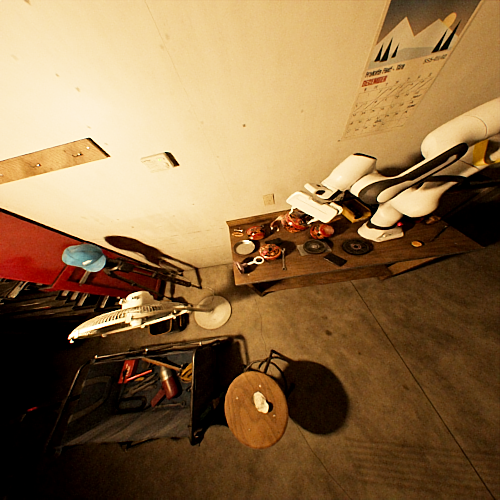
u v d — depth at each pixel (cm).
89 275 119.6
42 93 50.1
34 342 151.4
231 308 165.8
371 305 143.9
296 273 89.6
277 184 94.3
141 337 163.9
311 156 80.2
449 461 88.4
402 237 91.7
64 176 75.5
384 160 87.2
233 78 51.8
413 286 147.4
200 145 69.5
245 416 78.9
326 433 102.5
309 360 127.3
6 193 80.2
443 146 41.1
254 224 122.0
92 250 94.8
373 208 107.8
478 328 120.9
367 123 68.7
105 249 140.0
